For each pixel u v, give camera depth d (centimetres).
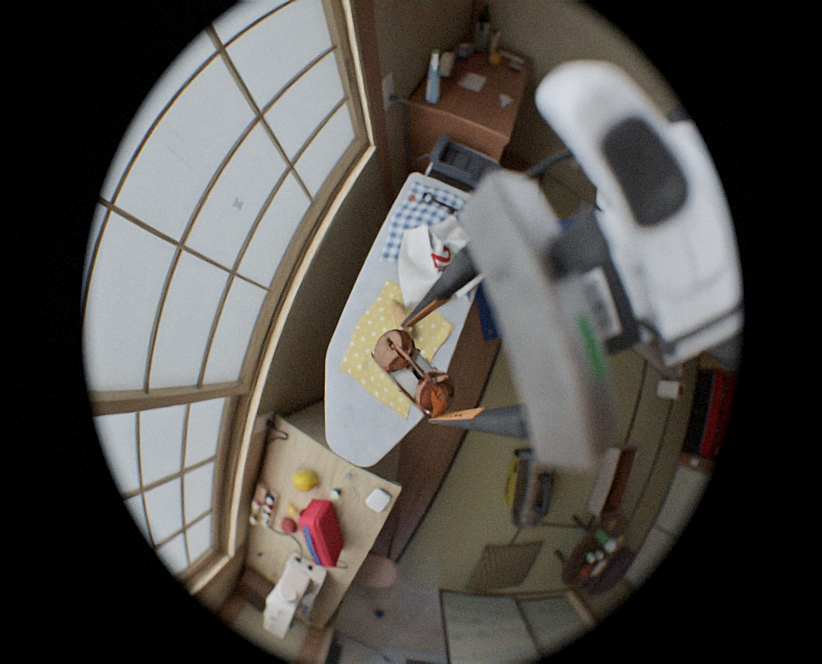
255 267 48.0
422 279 65.1
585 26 40.2
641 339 6.7
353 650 98.9
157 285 21.9
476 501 132.2
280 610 33.2
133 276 16.4
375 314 67.9
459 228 71.4
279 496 67.0
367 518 66.7
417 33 48.1
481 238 7.2
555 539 123.7
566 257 5.3
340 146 58.9
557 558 119.8
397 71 54.8
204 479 43.9
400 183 115.9
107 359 12.5
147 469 21.4
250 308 51.3
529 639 60.3
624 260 6.0
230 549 48.3
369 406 64.7
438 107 69.9
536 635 65.2
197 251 29.1
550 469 104.8
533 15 52.5
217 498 48.3
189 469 36.3
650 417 135.5
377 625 109.9
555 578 115.2
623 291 6.3
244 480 59.0
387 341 22.1
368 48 36.3
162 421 28.1
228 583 43.8
